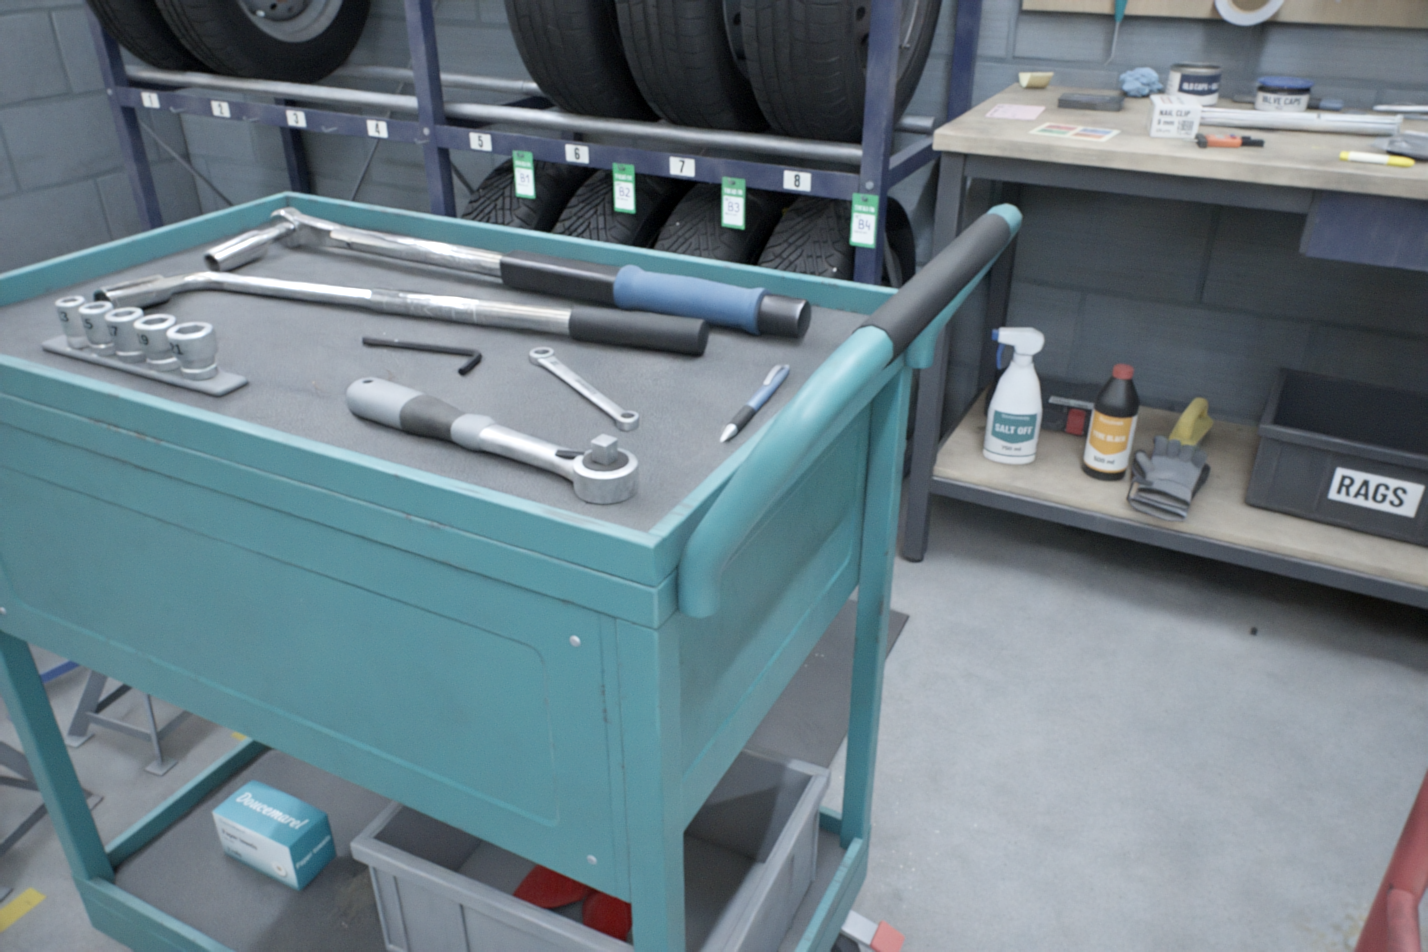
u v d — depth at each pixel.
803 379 0.881
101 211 3.266
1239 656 1.980
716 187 2.205
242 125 3.318
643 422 0.811
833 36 1.747
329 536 0.755
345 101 2.412
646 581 0.629
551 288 1.033
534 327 0.954
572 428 0.802
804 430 0.569
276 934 1.199
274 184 3.365
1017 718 1.832
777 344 0.946
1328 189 1.608
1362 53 1.975
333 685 0.837
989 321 2.453
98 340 0.895
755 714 0.928
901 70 2.092
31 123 3.034
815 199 2.122
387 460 0.757
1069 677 1.926
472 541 0.683
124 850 1.287
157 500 0.835
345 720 0.851
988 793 1.683
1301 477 1.945
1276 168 1.626
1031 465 2.156
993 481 2.104
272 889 1.251
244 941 1.191
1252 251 2.194
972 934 1.460
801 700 1.863
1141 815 1.645
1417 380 2.160
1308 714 1.844
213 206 3.531
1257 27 2.032
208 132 3.397
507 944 1.070
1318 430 2.157
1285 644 2.011
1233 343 2.286
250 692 0.898
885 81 1.817
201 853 1.297
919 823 1.629
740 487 0.592
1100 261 2.338
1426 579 1.818
